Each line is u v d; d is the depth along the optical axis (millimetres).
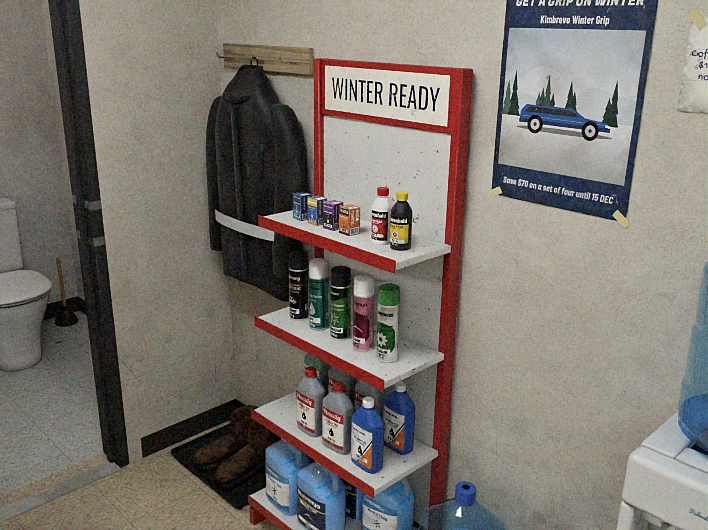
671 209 1637
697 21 1506
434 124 2019
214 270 3051
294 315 2393
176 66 2688
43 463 2986
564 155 1802
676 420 1542
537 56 1795
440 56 2019
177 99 2725
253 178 2563
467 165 2035
